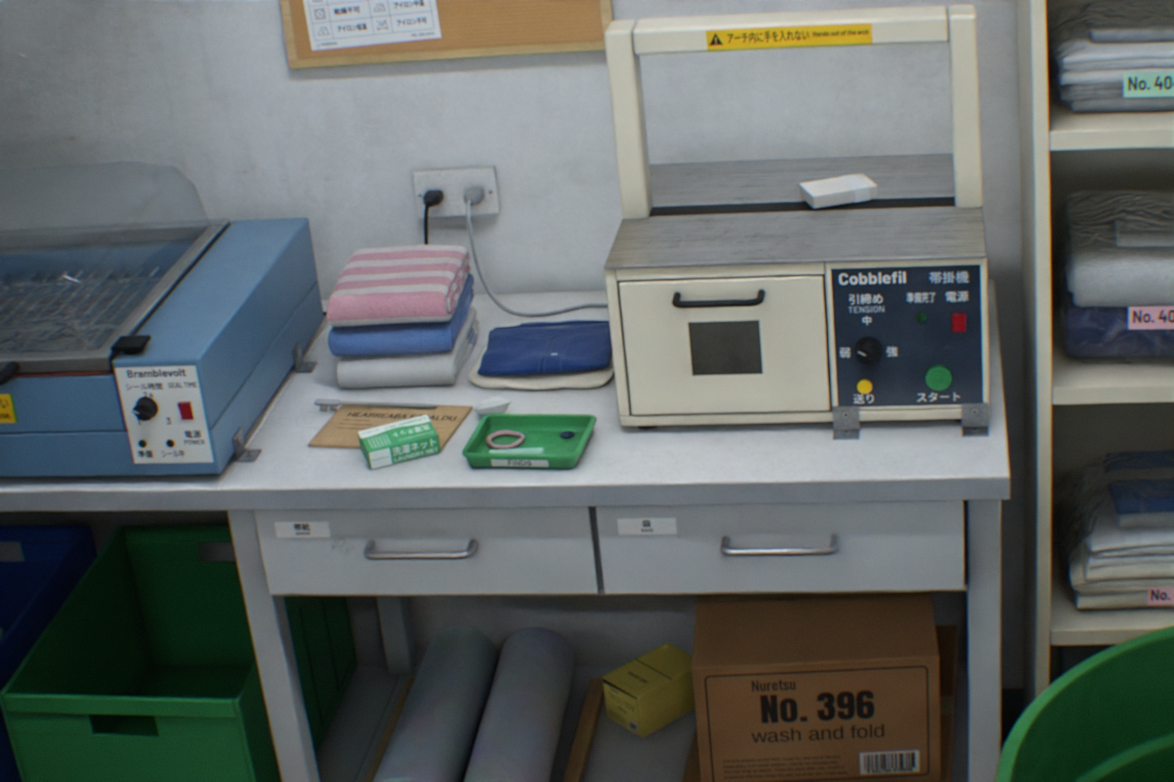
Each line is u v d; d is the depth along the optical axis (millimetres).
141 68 2920
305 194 2967
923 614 2685
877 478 2336
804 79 2783
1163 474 2681
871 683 2612
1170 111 2361
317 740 3014
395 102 2886
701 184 2646
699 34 2435
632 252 2442
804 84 2786
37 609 2996
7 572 3258
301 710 2664
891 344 2397
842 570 2404
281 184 2966
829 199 2520
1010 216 2821
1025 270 2719
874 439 2426
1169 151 2725
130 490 2496
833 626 2681
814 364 2421
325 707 3071
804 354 2418
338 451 2538
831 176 2629
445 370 2668
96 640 3067
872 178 2607
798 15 2439
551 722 2908
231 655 3257
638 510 2411
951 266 2345
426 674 3008
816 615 2711
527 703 2907
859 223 2461
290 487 2459
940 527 2361
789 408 2451
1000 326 2892
